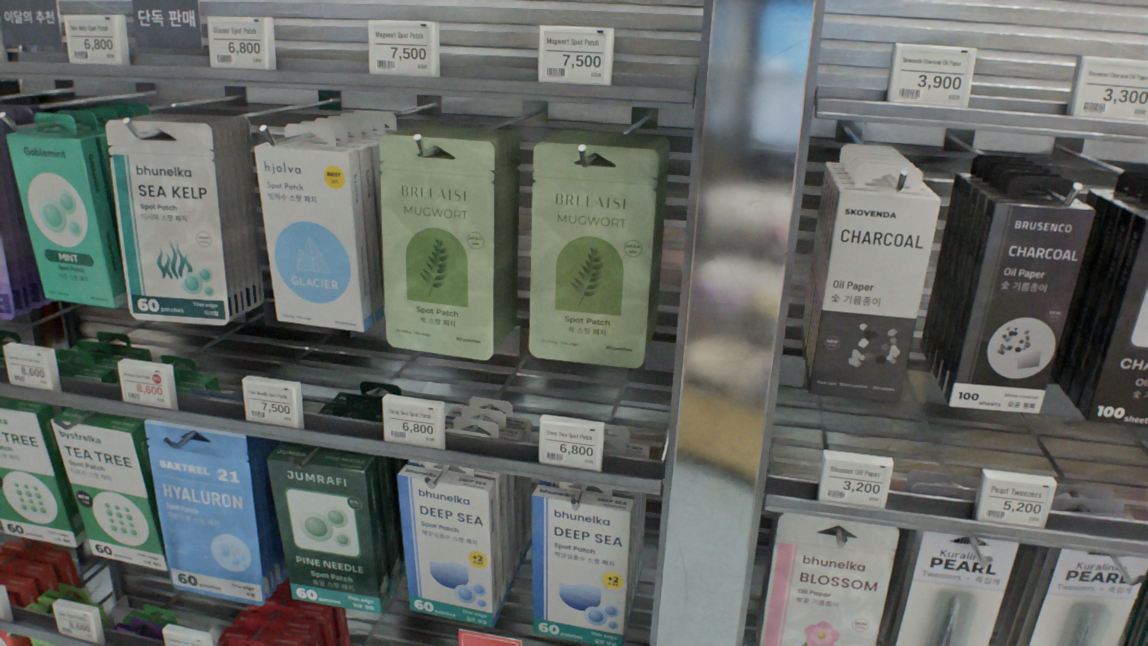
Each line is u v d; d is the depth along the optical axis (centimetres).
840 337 61.1
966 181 64.1
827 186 66.1
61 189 70.0
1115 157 78.2
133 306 70.9
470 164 61.0
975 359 60.3
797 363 91.5
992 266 57.5
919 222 56.9
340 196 66.0
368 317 71.2
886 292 59.2
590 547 70.0
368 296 70.7
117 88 97.8
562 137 64.6
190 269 69.2
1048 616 65.5
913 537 69.4
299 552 77.8
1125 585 63.8
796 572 66.3
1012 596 72.5
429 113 90.7
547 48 51.9
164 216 67.8
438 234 63.3
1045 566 66.0
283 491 74.8
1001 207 55.8
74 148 67.8
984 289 58.2
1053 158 79.2
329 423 65.7
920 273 58.2
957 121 48.0
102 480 80.2
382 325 100.6
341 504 74.2
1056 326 58.5
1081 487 70.2
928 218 56.6
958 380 61.1
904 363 61.1
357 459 73.7
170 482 77.3
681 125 85.9
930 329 70.4
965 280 61.2
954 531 56.1
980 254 58.0
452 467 73.1
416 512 72.7
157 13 56.7
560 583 72.4
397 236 64.4
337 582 78.6
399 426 63.1
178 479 77.0
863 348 61.1
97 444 78.1
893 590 74.3
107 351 92.6
